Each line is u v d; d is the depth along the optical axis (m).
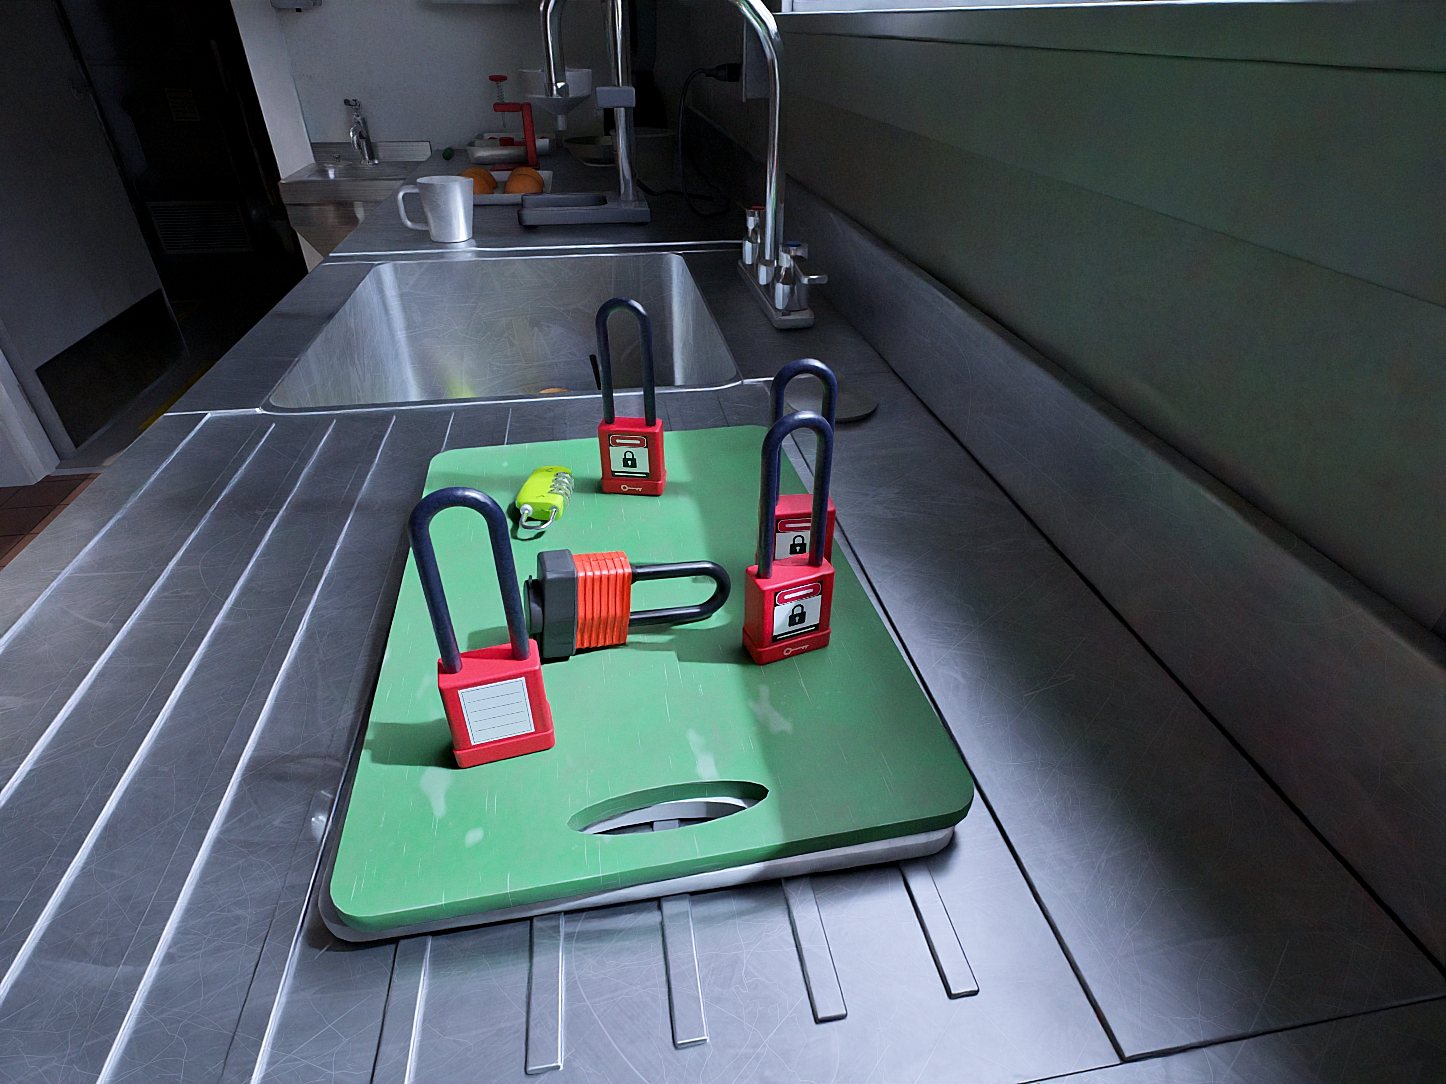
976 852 0.334
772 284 0.958
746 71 1.242
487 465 0.567
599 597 0.381
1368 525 0.325
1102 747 0.379
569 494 0.516
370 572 0.500
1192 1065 0.264
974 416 0.621
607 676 0.386
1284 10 0.308
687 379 1.249
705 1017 0.276
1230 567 0.374
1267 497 0.374
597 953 0.297
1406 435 0.306
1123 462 0.445
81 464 2.505
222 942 0.299
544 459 0.576
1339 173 0.309
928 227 0.720
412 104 2.033
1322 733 0.332
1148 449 0.425
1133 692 0.411
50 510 2.271
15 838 0.336
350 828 0.313
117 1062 0.265
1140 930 0.303
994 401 0.587
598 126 2.132
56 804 0.351
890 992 0.286
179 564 0.505
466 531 0.494
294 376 0.786
